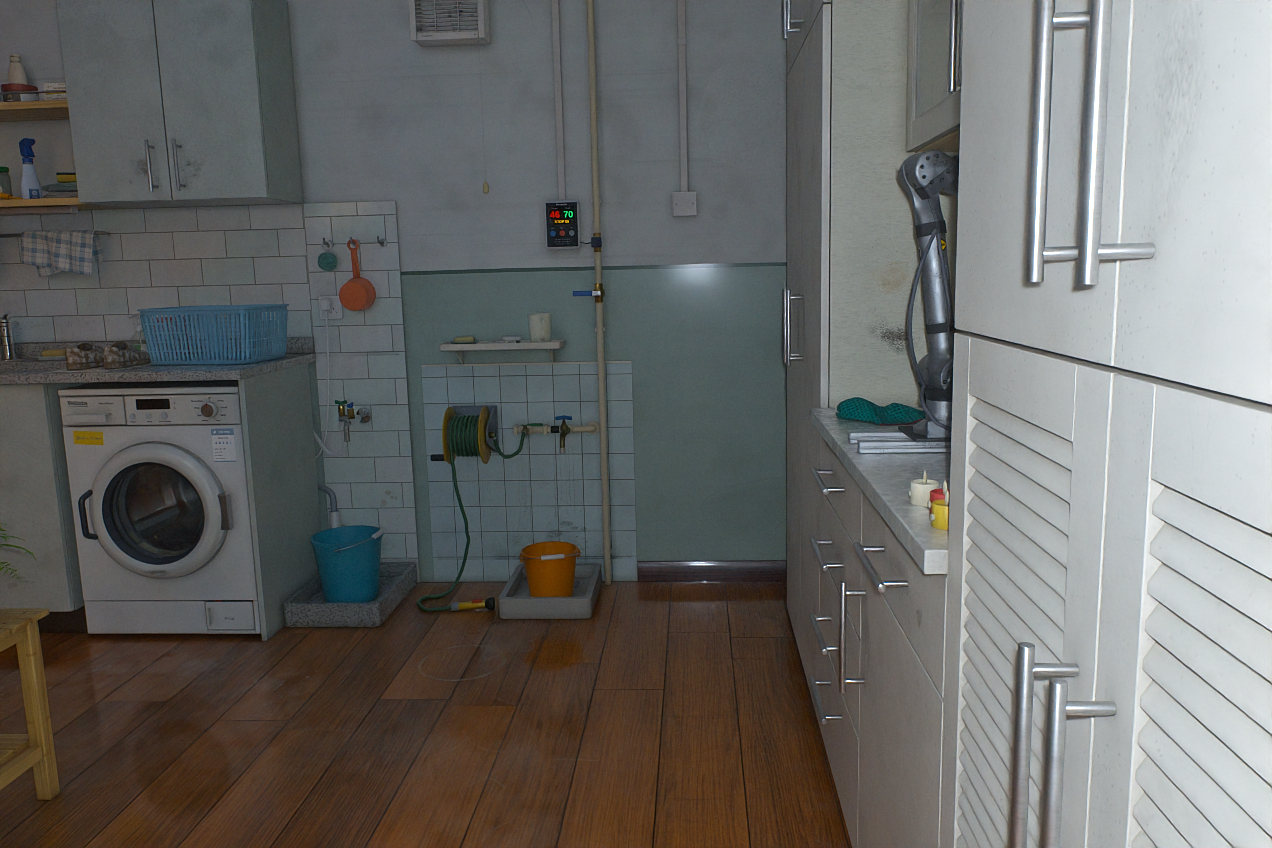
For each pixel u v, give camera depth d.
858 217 2.090
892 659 1.394
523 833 2.011
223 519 3.041
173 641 3.124
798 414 2.629
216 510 3.025
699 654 2.915
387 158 3.414
